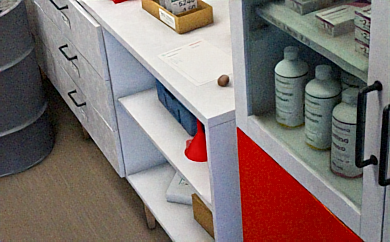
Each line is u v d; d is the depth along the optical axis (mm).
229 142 1754
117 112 2452
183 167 2053
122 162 2570
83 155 3227
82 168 3148
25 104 3090
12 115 3069
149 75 2424
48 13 2882
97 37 2310
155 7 2169
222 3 2196
